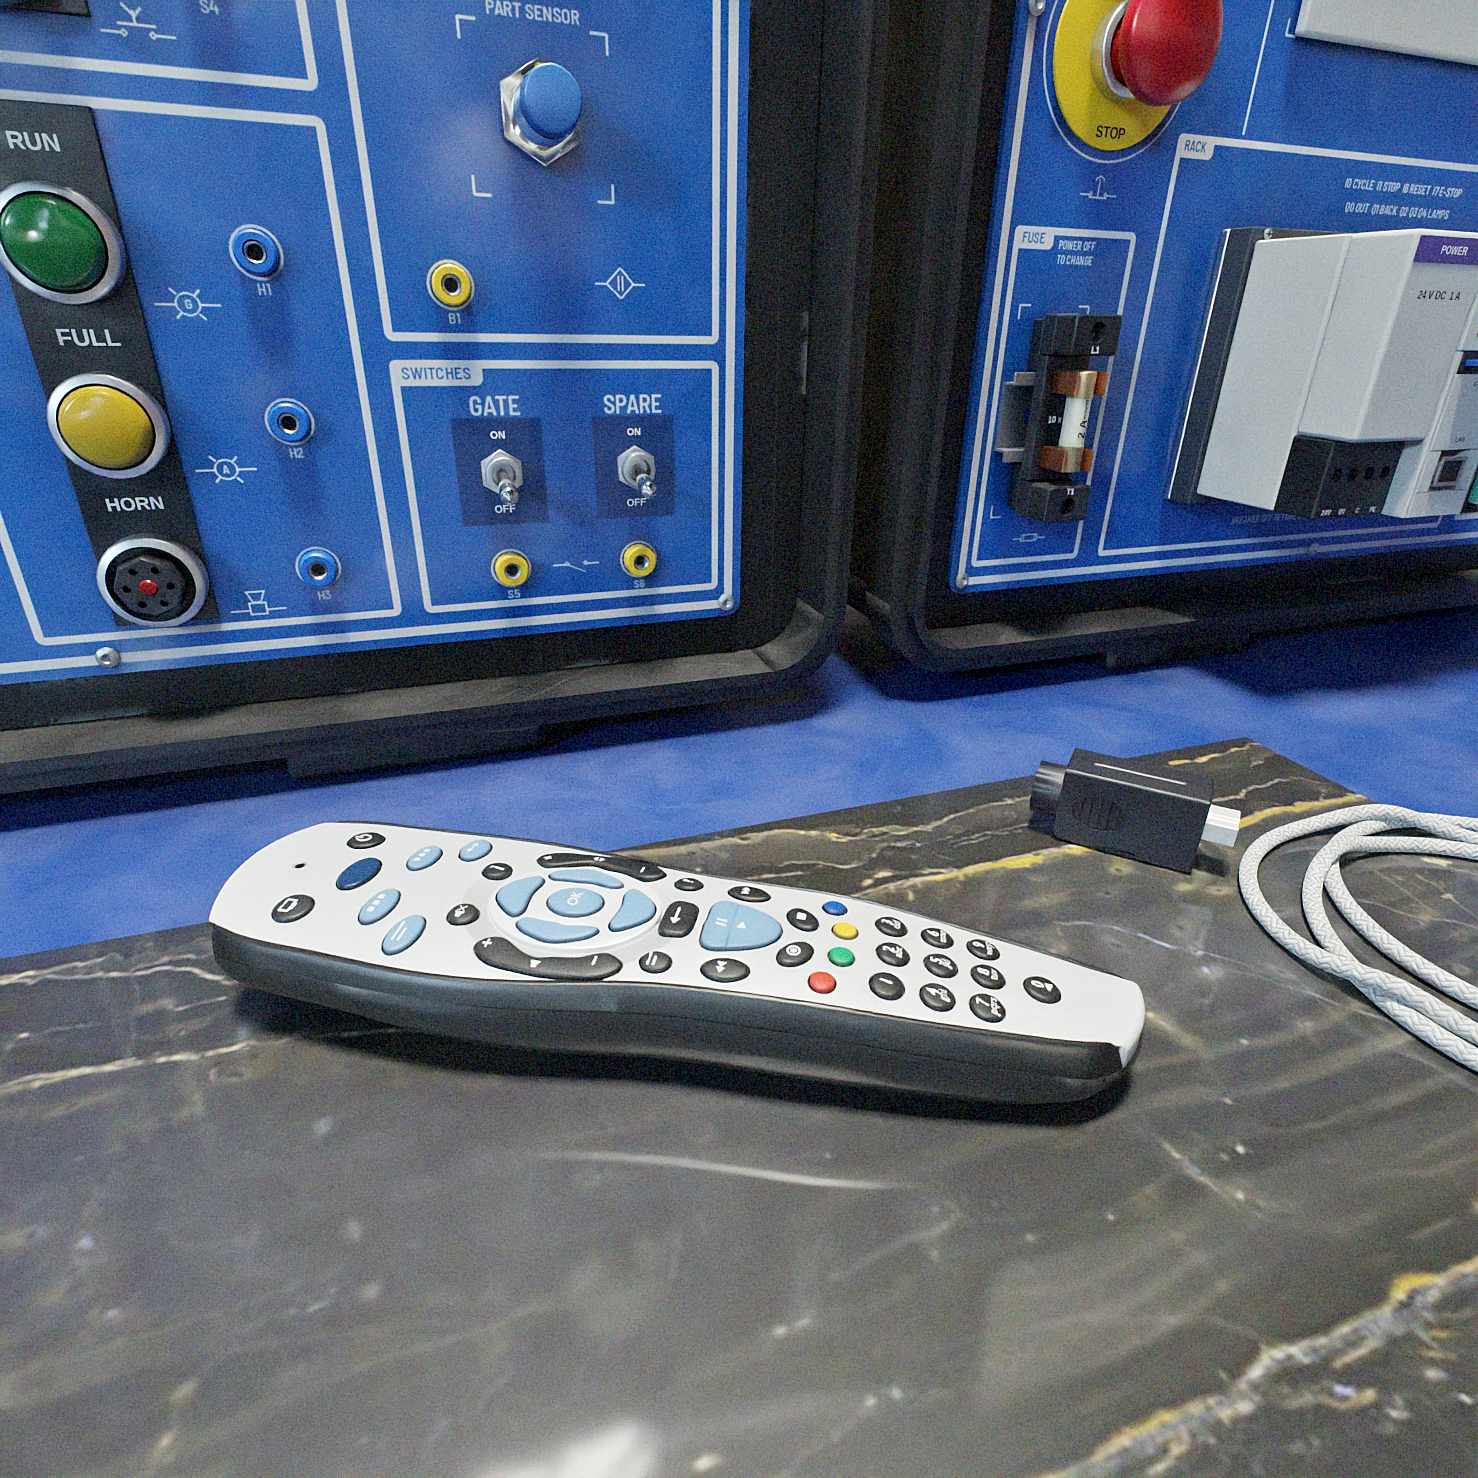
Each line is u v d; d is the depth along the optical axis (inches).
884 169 13.22
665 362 12.26
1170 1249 6.35
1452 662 17.68
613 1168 6.85
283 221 10.16
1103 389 13.59
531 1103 7.39
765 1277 6.11
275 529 11.44
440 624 12.68
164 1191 6.59
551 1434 5.23
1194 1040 8.20
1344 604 17.89
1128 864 10.82
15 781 10.96
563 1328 5.77
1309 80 13.88
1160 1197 6.73
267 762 12.86
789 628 14.71
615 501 12.82
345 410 11.16
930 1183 6.79
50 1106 7.26
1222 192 14.16
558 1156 6.94
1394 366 12.61
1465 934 9.71
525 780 12.53
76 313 9.82
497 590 12.76
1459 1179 6.92
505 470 11.95
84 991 8.46
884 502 14.08
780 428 13.35
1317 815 11.99
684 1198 6.64
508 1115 7.28
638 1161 6.91
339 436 11.25
